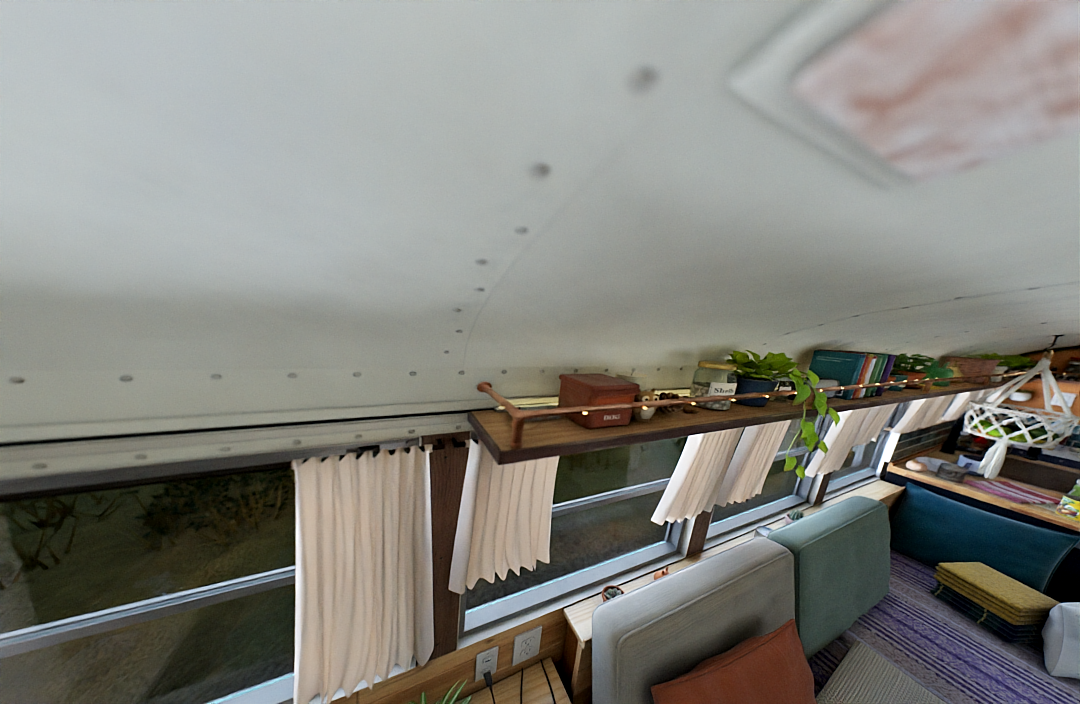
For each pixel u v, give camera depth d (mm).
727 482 892
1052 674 900
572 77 117
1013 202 213
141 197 177
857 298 489
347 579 458
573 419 503
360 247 246
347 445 477
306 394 421
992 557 1186
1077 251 309
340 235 228
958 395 1885
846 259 319
